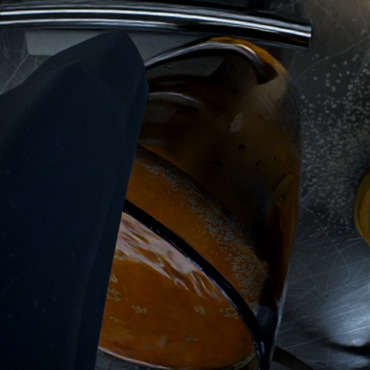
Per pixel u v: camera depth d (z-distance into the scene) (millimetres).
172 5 148
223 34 150
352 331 346
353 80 176
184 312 78
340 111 190
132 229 69
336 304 315
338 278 289
